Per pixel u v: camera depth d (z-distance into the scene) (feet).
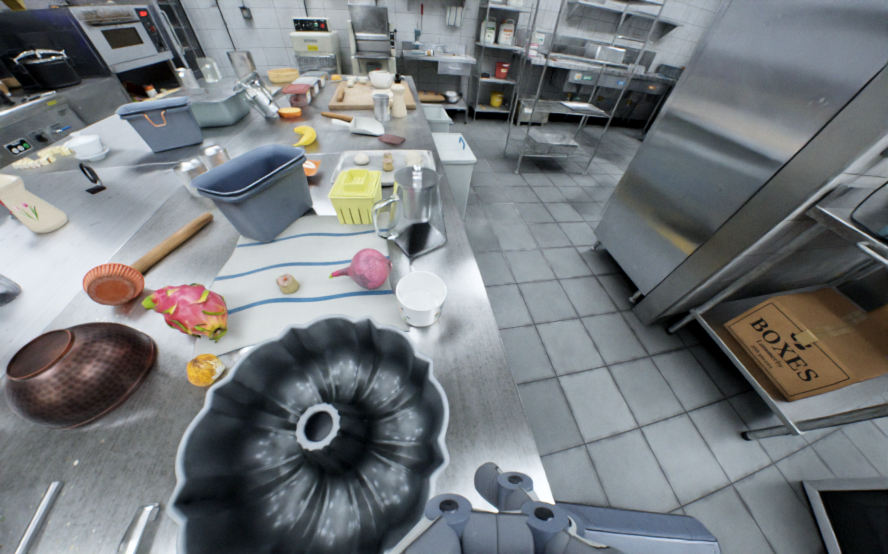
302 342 1.032
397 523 0.728
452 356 1.260
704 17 10.908
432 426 0.946
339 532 0.763
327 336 1.063
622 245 4.962
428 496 0.646
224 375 1.091
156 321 1.229
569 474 2.979
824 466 3.073
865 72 1.829
